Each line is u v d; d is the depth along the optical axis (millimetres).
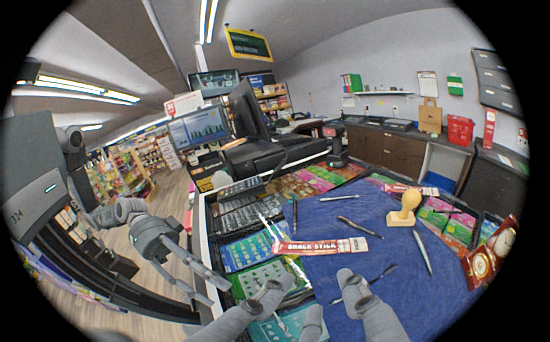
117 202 230
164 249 211
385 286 119
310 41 1615
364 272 160
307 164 718
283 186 596
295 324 124
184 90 2346
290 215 377
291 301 175
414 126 1104
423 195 290
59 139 131
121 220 216
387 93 1263
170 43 938
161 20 508
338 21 908
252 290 221
